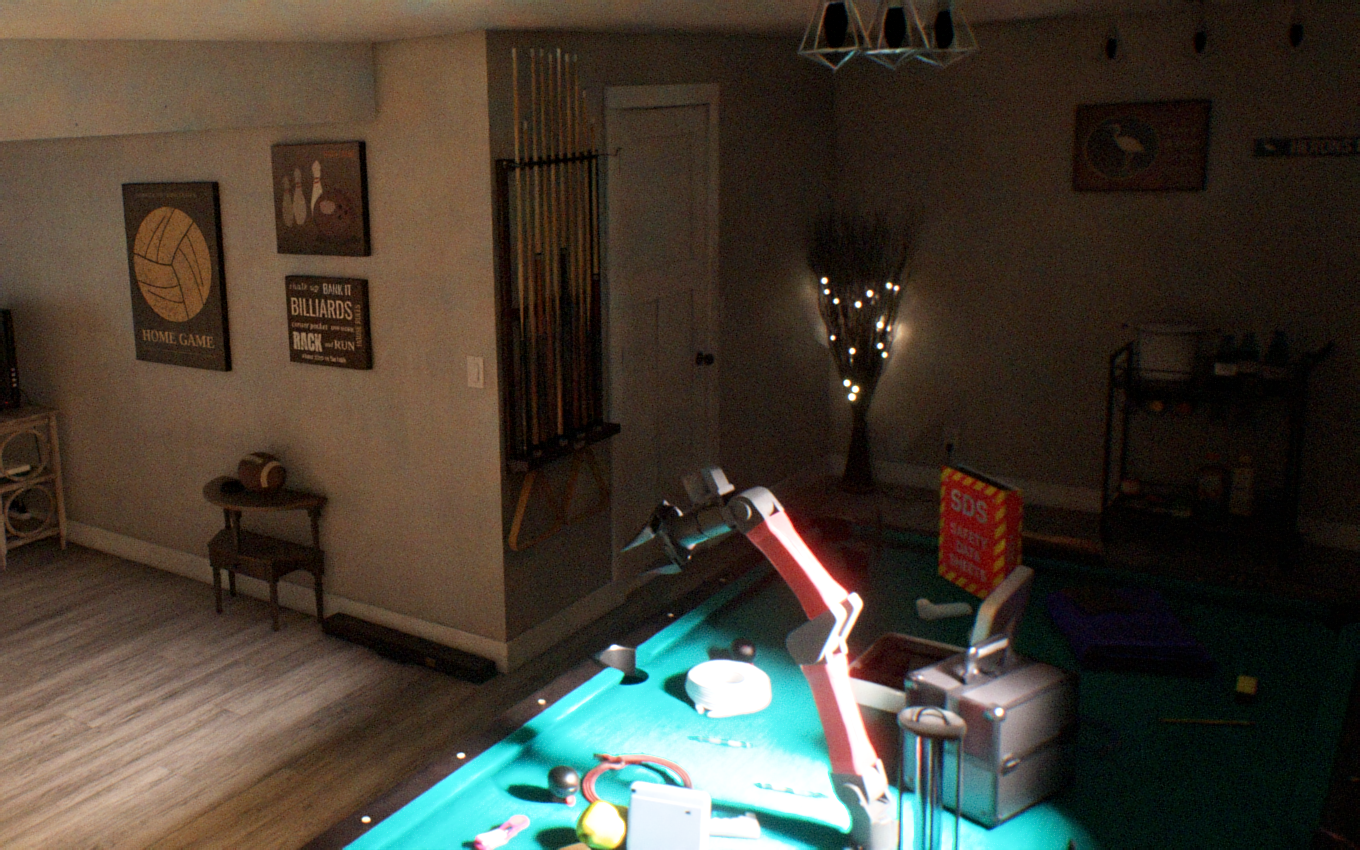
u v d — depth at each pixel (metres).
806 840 2.209
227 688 4.620
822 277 6.414
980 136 6.015
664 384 5.355
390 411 4.790
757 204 5.889
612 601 5.138
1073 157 5.743
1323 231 5.202
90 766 4.106
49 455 6.193
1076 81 5.708
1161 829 2.181
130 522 6.050
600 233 4.863
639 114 5.015
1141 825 2.196
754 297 5.947
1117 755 2.427
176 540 5.829
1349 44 5.046
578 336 4.732
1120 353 5.492
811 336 6.497
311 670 4.731
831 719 2.160
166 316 5.544
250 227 5.138
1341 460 5.291
